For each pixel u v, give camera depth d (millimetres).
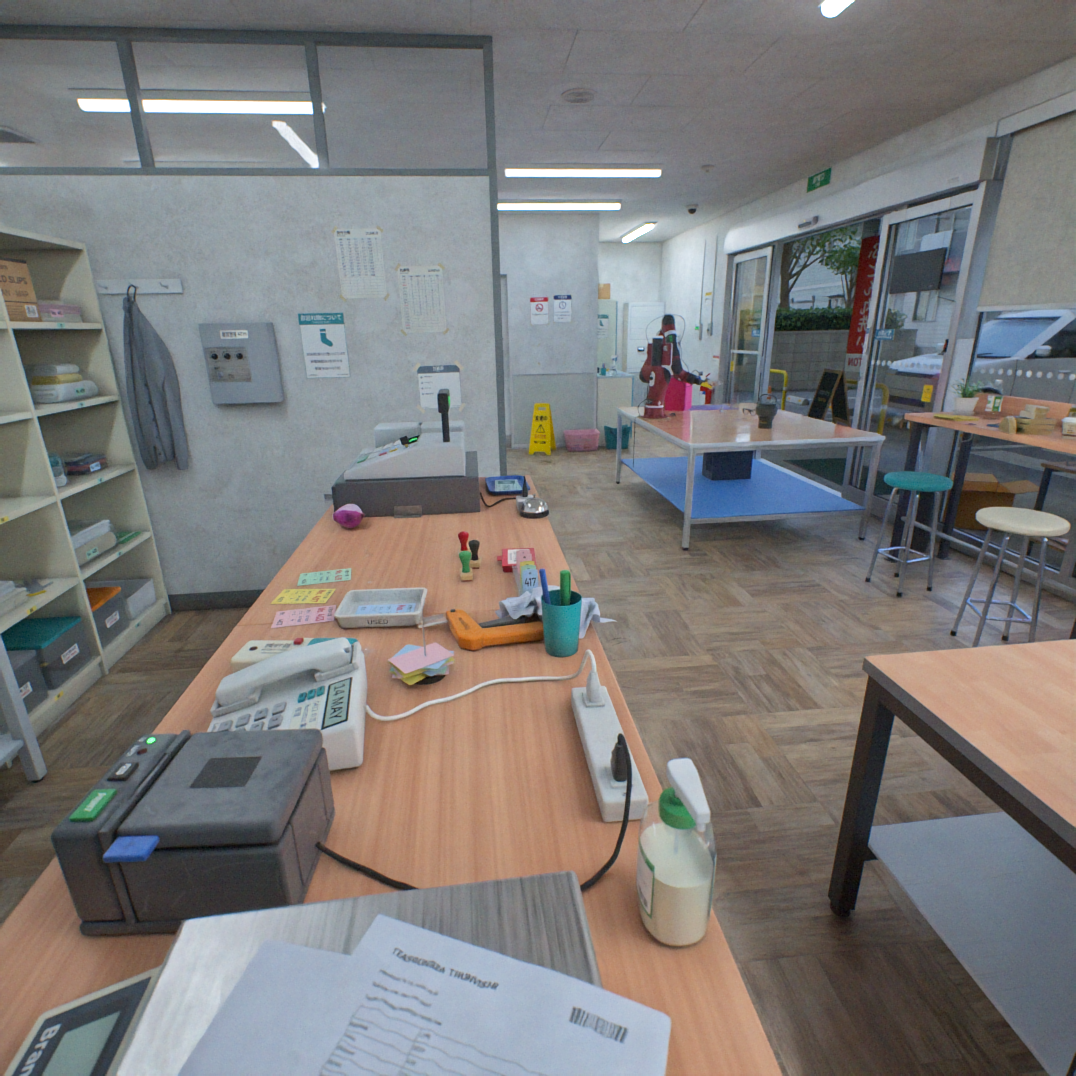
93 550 2660
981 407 3467
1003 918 1250
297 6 2339
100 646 2623
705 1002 480
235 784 551
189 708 871
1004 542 2509
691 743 2151
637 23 2522
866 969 1389
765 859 1679
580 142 4127
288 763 577
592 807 677
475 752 769
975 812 1825
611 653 2754
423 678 919
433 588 1261
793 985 1358
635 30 2582
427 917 445
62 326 2484
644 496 5285
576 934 431
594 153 4395
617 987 492
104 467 2883
